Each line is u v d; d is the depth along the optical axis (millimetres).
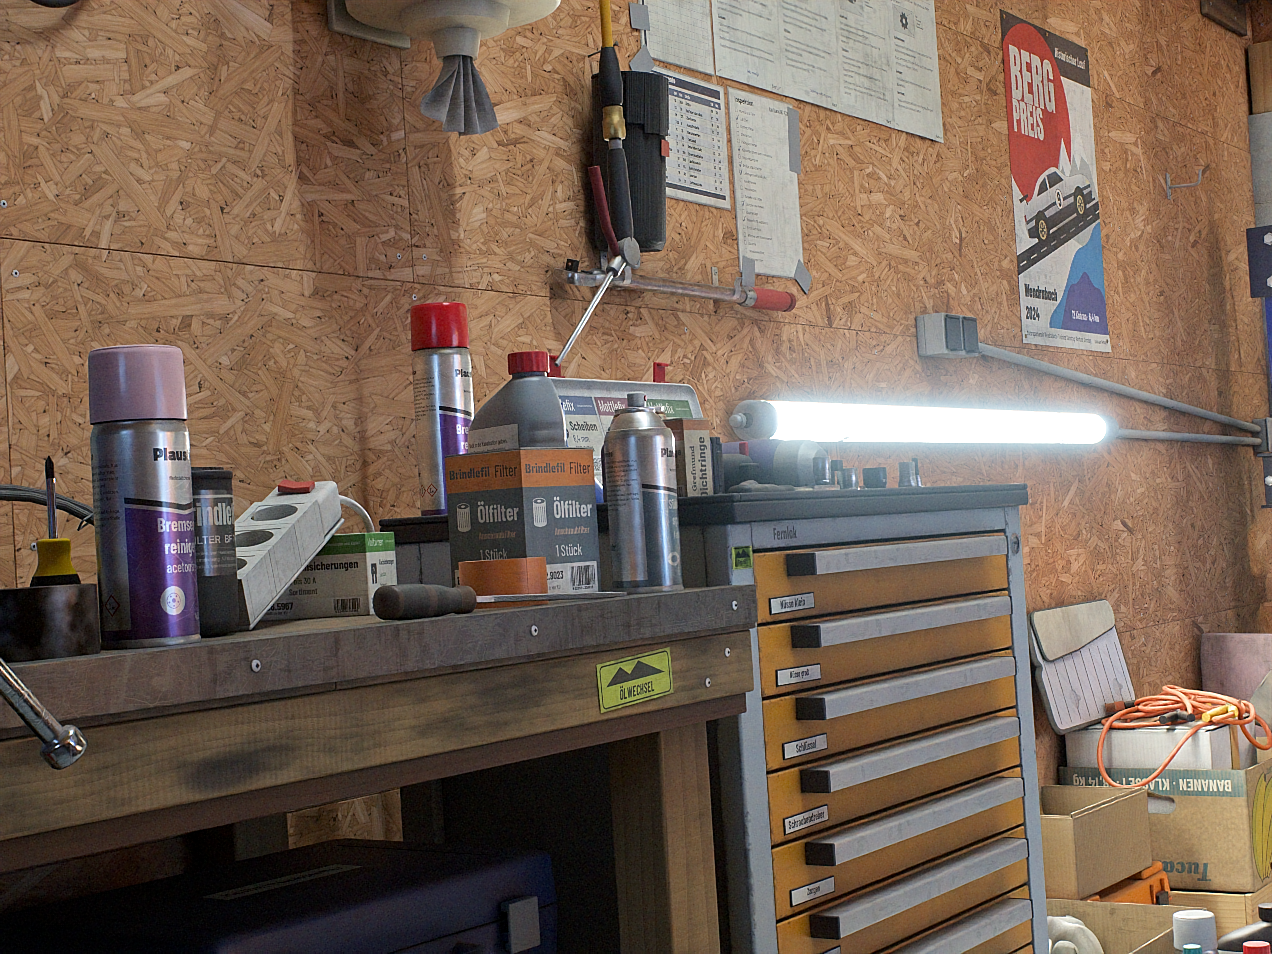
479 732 1468
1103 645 4186
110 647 1281
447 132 2521
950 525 2289
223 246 2179
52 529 1326
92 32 2045
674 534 1776
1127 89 4658
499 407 1864
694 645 1722
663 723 1691
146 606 1276
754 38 3190
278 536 1524
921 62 3711
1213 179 5159
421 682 1418
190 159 2147
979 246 3881
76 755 958
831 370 3335
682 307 2958
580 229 2751
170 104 2129
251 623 1454
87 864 1965
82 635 1211
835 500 2034
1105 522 4342
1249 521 5210
